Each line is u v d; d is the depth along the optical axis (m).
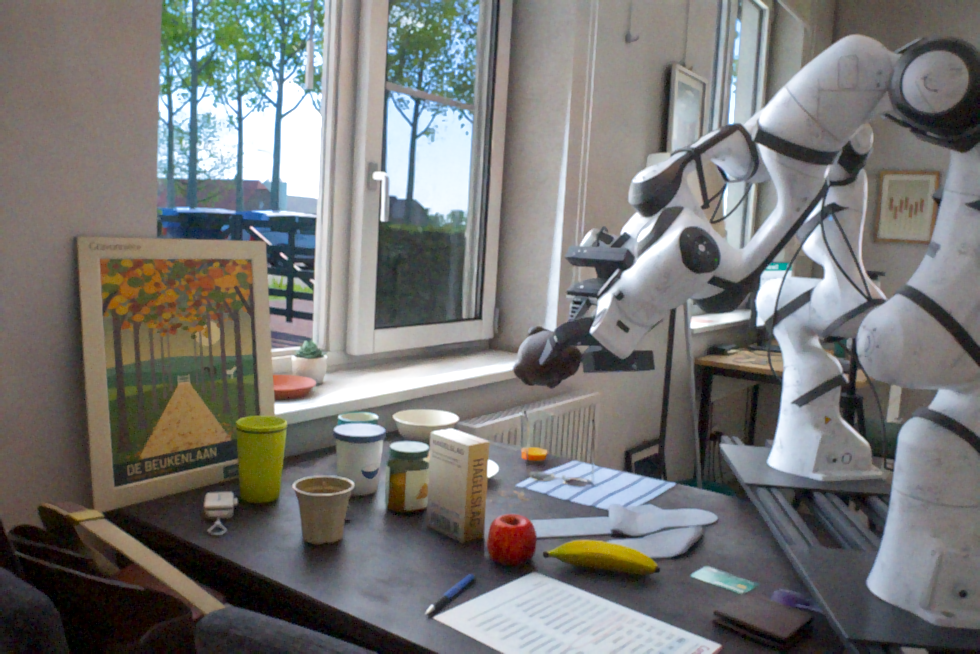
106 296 1.311
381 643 0.975
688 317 3.294
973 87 0.860
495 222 2.582
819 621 1.055
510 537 1.171
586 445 2.598
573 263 1.430
